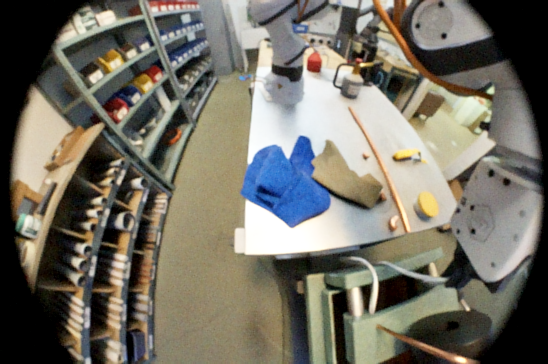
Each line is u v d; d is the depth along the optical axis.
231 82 2.459
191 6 1.083
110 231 0.742
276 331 0.783
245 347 0.720
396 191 0.329
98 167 0.673
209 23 1.739
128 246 0.711
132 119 1.060
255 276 0.975
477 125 1.888
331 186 0.329
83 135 0.468
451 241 0.995
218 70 2.587
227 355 0.681
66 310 0.245
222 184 1.347
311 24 2.132
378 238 0.288
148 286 0.802
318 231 0.301
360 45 1.747
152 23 0.664
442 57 0.061
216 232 1.131
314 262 1.020
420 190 0.345
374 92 0.632
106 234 0.728
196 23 1.371
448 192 0.340
